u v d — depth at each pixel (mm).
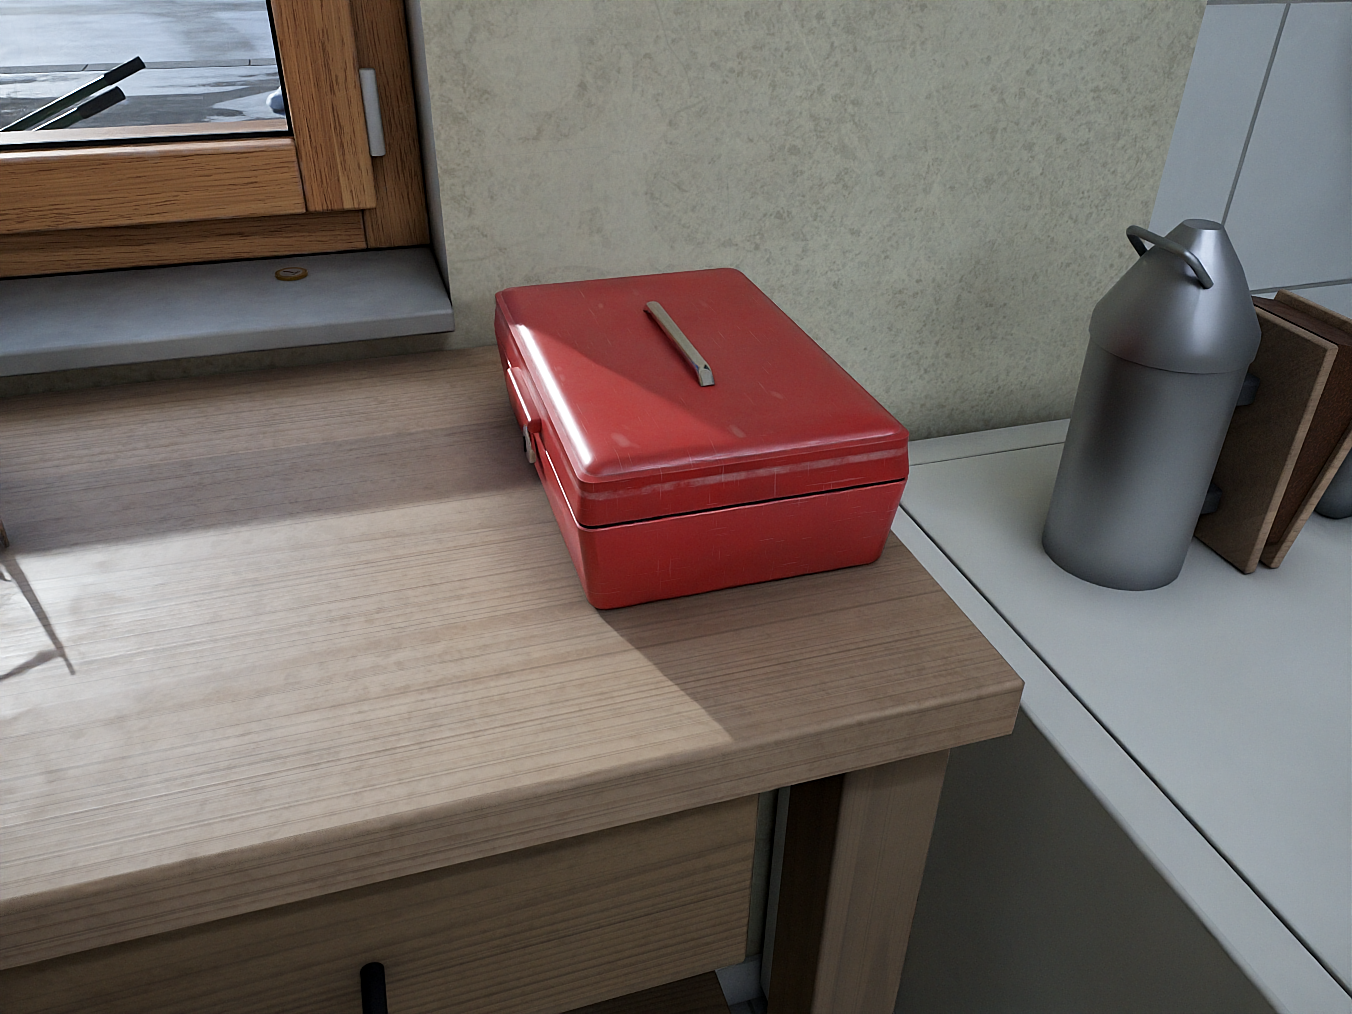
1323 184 940
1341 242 982
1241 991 497
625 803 428
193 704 446
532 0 666
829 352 873
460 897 445
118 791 404
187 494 589
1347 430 719
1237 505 759
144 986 416
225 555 539
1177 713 639
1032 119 818
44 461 618
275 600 508
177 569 528
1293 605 735
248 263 803
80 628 488
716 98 734
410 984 464
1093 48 802
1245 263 960
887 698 457
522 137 708
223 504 581
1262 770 601
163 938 406
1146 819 568
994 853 701
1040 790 637
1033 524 818
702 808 463
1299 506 749
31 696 448
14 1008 401
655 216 765
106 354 675
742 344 576
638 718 443
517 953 476
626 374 540
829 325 859
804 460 487
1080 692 654
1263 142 896
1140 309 661
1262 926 512
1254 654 688
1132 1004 580
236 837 387
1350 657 687
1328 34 860
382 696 452
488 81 683
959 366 921
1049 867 640
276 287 760
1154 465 692
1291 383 699
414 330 729
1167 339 650
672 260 787
